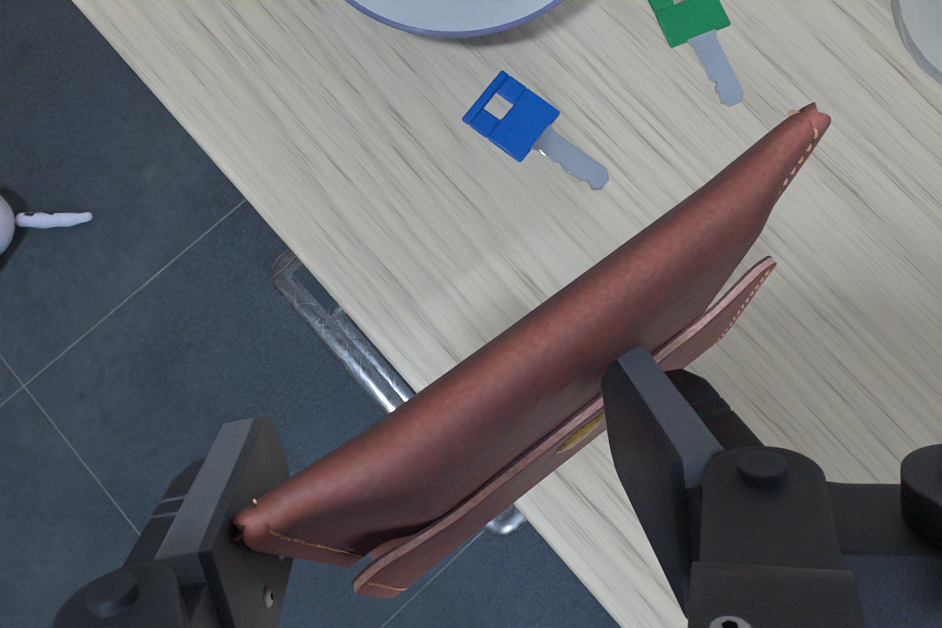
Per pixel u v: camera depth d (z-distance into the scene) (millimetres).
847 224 256
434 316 252
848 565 76
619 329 105
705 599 59
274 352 1155
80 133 1223
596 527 240
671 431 95
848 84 265
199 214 1195
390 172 262
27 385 1152
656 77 266
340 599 1090
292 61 269
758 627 55
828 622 55
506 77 265
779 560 69
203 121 266
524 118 262
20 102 1234
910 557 74
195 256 1183
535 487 242
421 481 99
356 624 1084
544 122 262
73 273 1182
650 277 105
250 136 265
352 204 260
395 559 131
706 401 108
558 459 163
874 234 255
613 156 261
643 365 113
